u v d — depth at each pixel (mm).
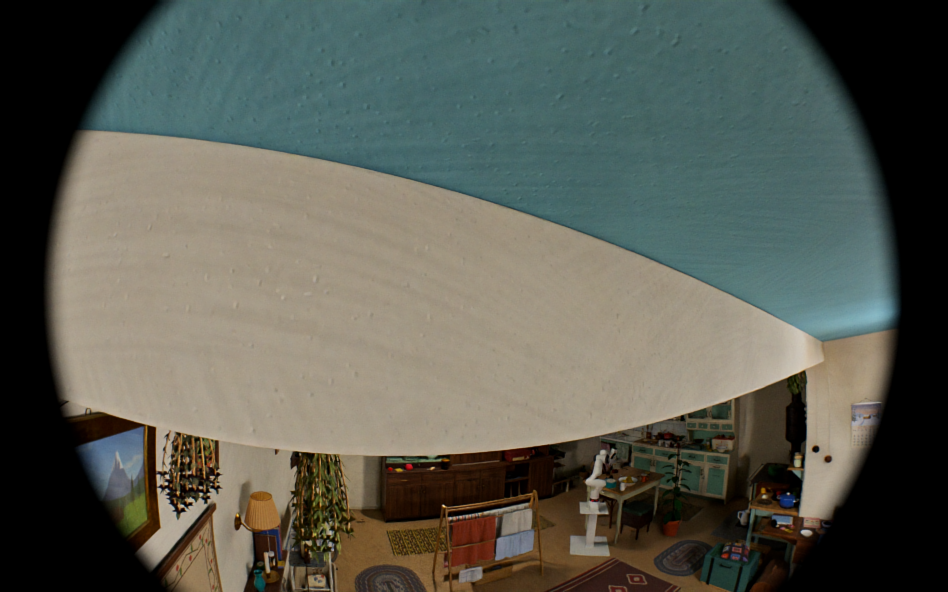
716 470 3313
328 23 81
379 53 98
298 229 144
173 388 99
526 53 97
